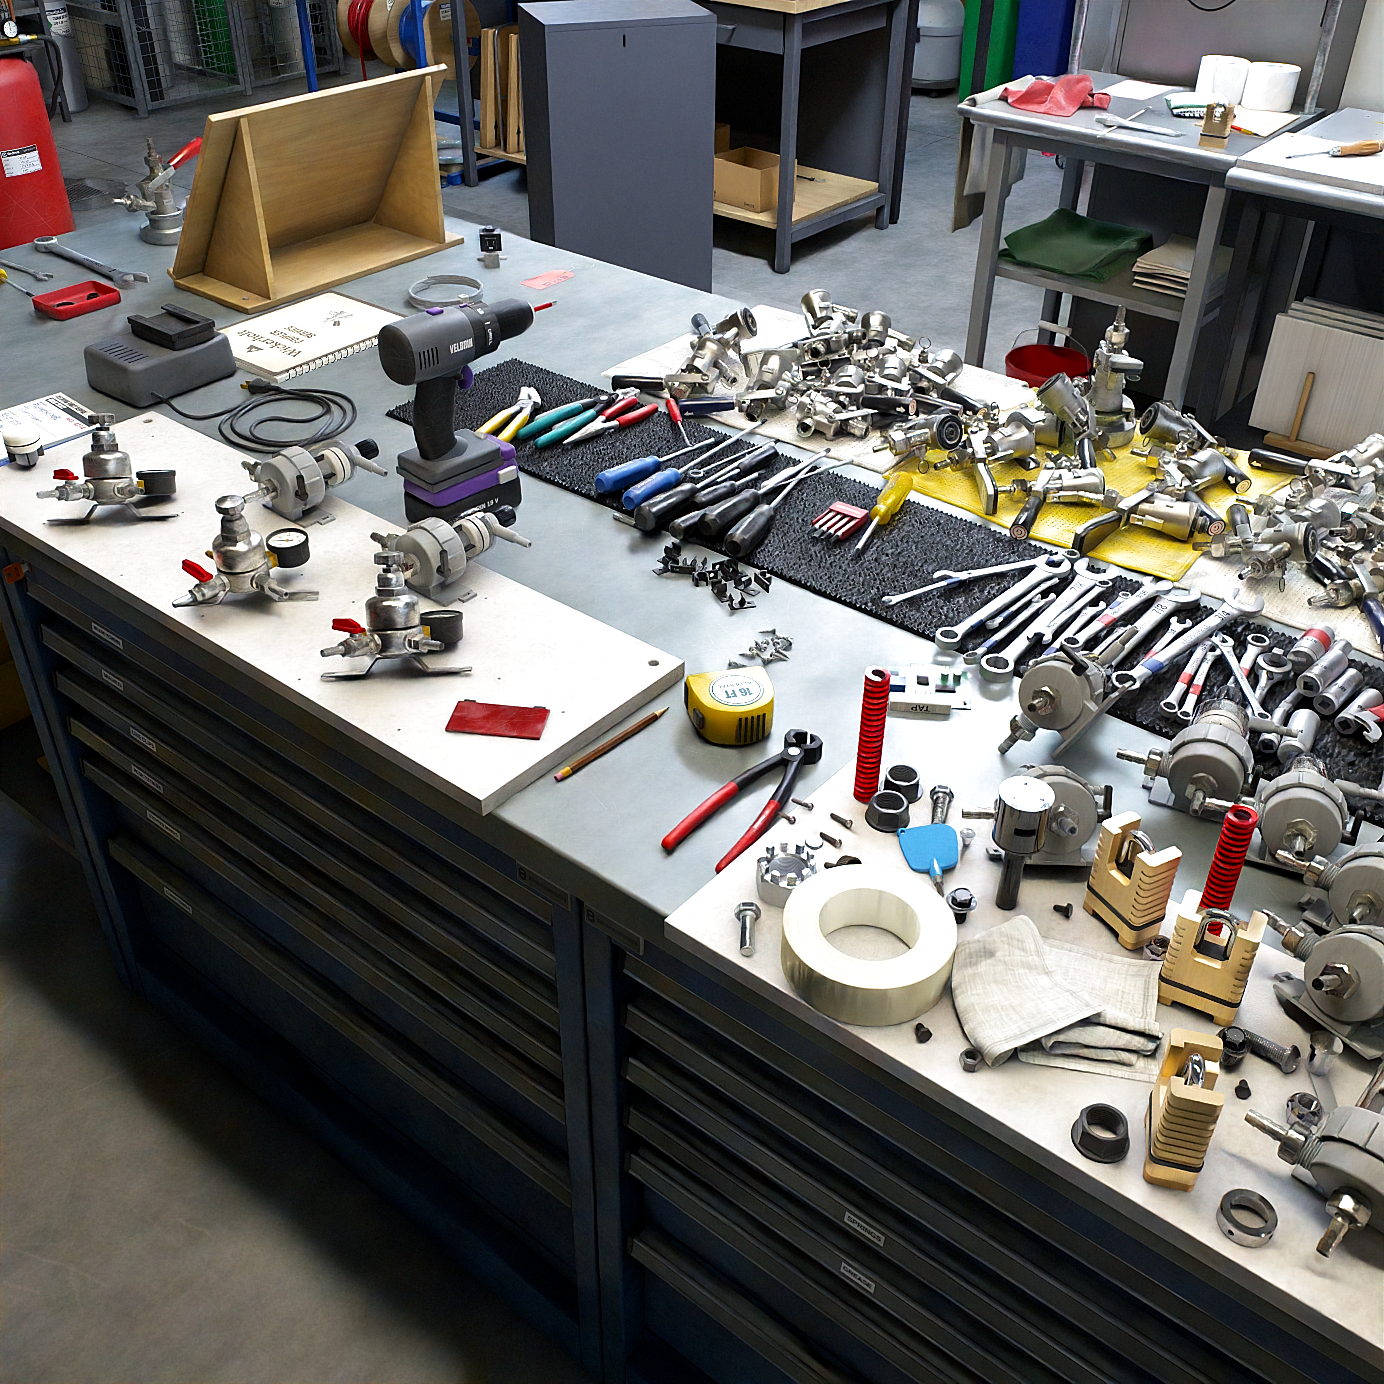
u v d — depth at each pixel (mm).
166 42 7106
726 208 5161
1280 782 1183
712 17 4105
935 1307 1247
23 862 2525
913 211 5679
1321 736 1339
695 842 1216
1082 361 3884
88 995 2274
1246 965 994
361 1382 1763
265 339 2101
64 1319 1827
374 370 2033
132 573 1532
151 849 2033
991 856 1161
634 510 1669
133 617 1549
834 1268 1296
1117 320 1791
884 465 1797
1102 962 1077
